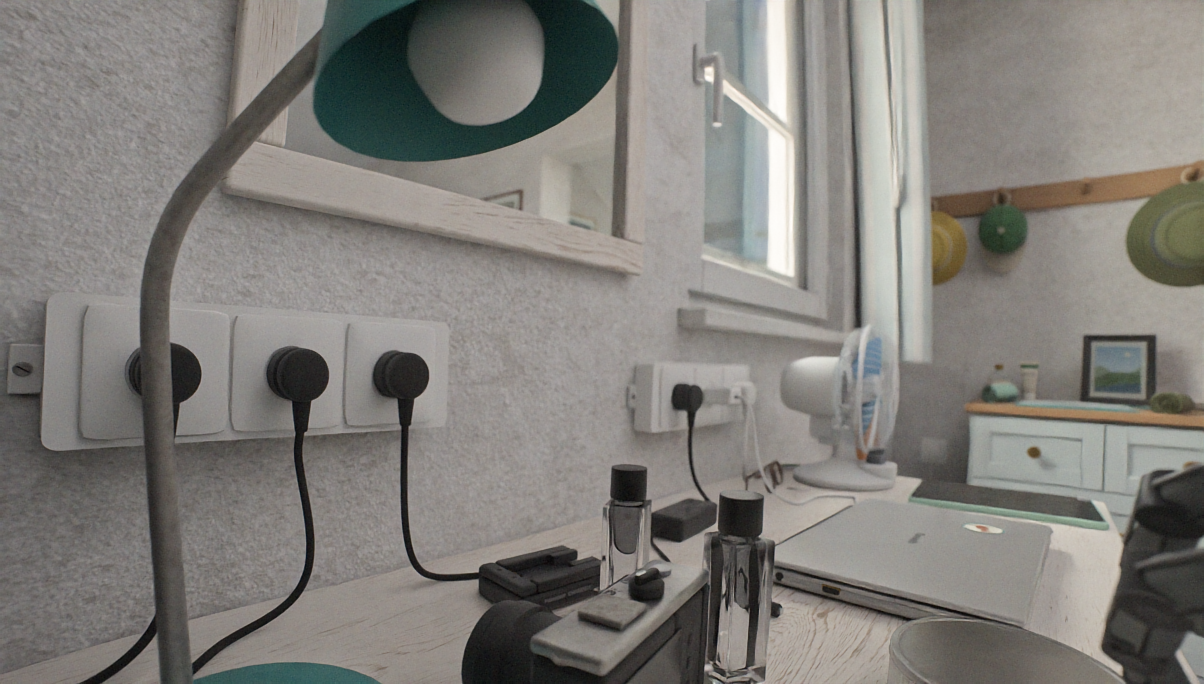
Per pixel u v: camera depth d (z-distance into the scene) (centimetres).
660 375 77.1
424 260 53.0
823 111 147.0
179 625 22.9
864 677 33.8
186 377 32.4
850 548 52.5
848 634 39.7
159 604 22.6
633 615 25.6
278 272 42.7
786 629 40.8
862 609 44.0
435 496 54.2
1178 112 150.3
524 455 63.1
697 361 90.8
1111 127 159.2
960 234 182.2
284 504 43.2
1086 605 44.1
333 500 46.3
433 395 49.9
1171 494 17.5
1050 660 29.5
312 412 41.5
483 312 58.5
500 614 28.7
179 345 32.3
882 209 148.2
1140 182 153.4
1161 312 150.9
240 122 22.7
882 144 148.2
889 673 31.1
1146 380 145.6
